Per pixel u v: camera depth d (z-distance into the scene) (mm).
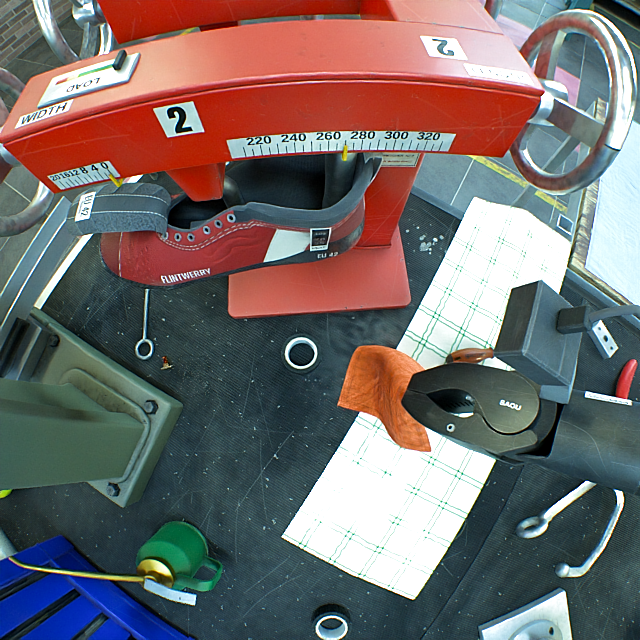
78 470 293
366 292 490
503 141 179
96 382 404
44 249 433
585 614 350
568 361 144
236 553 395
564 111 157
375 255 506
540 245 528
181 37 148
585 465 175
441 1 165
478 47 147
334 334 484
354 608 373
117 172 181
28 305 405
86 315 490
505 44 150
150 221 263
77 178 178
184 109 146
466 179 1501
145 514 406
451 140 181
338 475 428
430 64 139
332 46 142
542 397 210
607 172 579
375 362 444
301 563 393
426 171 1508
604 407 179
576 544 388
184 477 425
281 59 138
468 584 380
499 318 490
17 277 401
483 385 237
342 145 185
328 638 341
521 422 204
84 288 503
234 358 474
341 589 382
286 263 325
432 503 416
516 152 227
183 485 421
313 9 240
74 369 408
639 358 473
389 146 187
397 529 405
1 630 196
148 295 494
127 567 381
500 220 543
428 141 182
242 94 143
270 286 491
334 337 483
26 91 142
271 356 475
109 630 287
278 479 427
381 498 418
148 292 495
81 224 252
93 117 137
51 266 423
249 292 489
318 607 373
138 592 370
